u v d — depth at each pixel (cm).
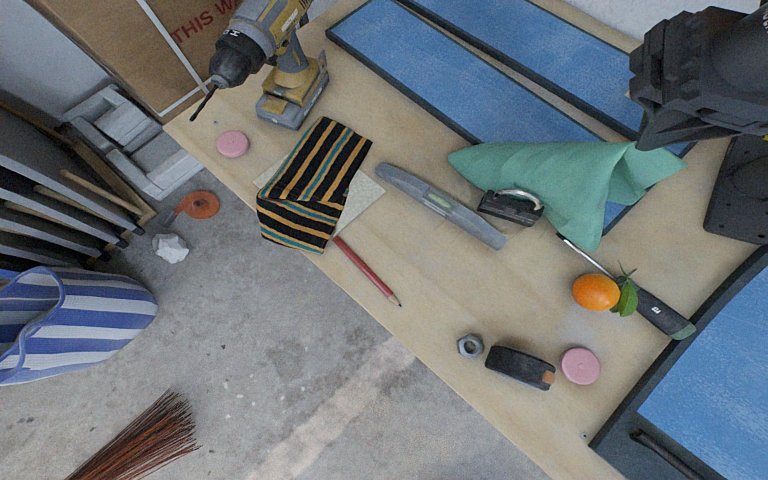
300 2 51.4
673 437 49.2
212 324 131.6
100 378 127.1
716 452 48.9
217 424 121.9
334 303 132.7
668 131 34.7
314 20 74.0
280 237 59.0
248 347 129.0
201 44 98.0
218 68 47.0
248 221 143.0
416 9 73.2
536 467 116.1
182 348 129.4
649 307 53.1
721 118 29.7
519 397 52.5
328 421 121.4
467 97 65.8
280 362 127.2
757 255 56.8
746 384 51.1
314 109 67.7
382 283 57.2
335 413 122.1
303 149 63.1
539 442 50.8
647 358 53.7
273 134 66.4
